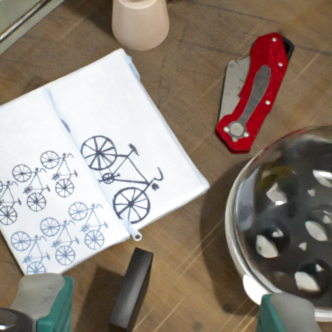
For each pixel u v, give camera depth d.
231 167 0.673
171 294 0.620
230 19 0.741
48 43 0.716
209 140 0.682
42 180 0.642
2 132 0.656
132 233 0.633
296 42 0.735
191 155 0.675
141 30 0.679
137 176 0.654
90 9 0.736
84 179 0.641
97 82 0.688
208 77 0.711
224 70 0.715
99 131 0.671
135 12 0.648
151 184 0.651
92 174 0.646
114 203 0.643
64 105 0.678
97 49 0.716
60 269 0.606
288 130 0.692
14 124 0.660
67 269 0.608
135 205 0.643
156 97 0.698
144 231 0.642
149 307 0.615
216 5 0.747
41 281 0.164
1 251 0.626
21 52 0.710
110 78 0.690
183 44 0.725
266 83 0.698
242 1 0.752
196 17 0.739
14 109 0.664
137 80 0.693
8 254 0.626
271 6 0.751
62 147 0.654
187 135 0.683
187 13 0.741
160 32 0.699
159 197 0.647
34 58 0.708
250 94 0.693
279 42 0.720
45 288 0.161
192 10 0.743
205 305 0.618
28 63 0.705
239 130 0.675
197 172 0.657
